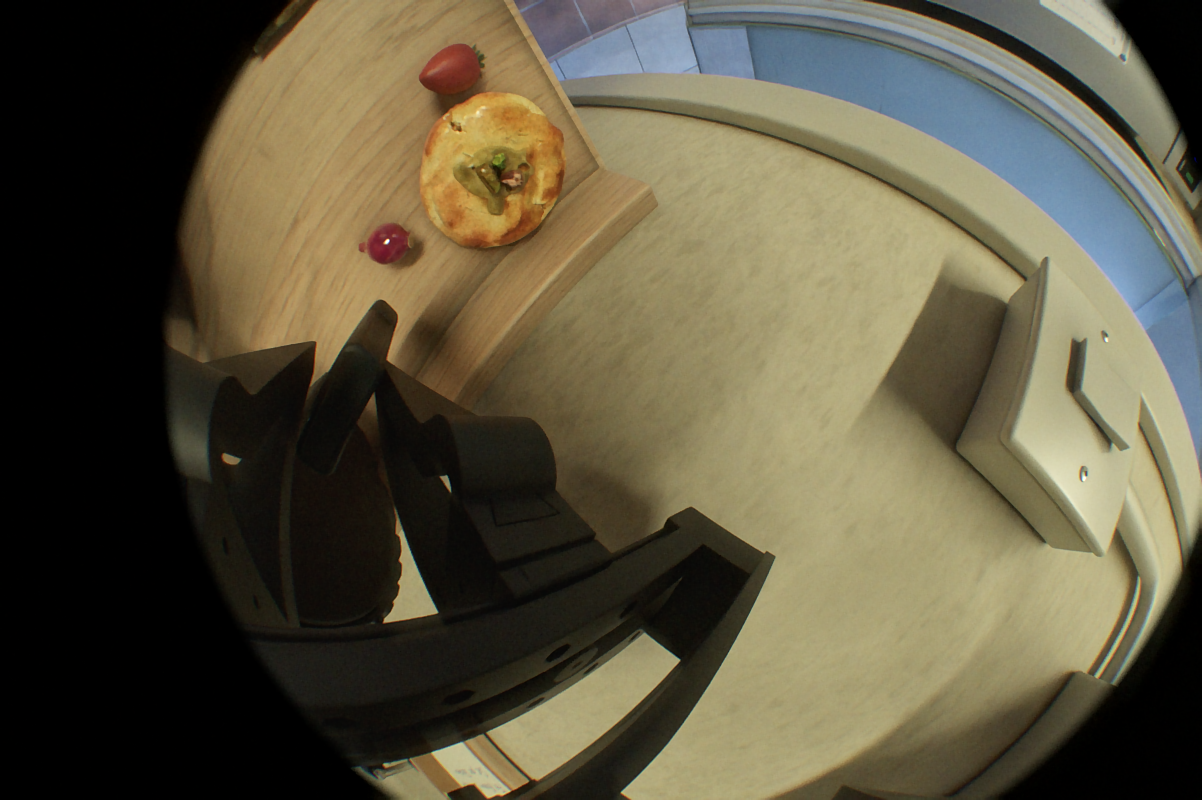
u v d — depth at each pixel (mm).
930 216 122
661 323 134
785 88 169
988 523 69
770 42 672
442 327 141
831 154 147
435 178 85
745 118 168
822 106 151
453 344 143
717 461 107
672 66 893
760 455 104
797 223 138
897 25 373
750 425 109
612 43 681
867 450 95
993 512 70
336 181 52
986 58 262
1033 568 51
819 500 93
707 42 807
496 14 58
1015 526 63
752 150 167
